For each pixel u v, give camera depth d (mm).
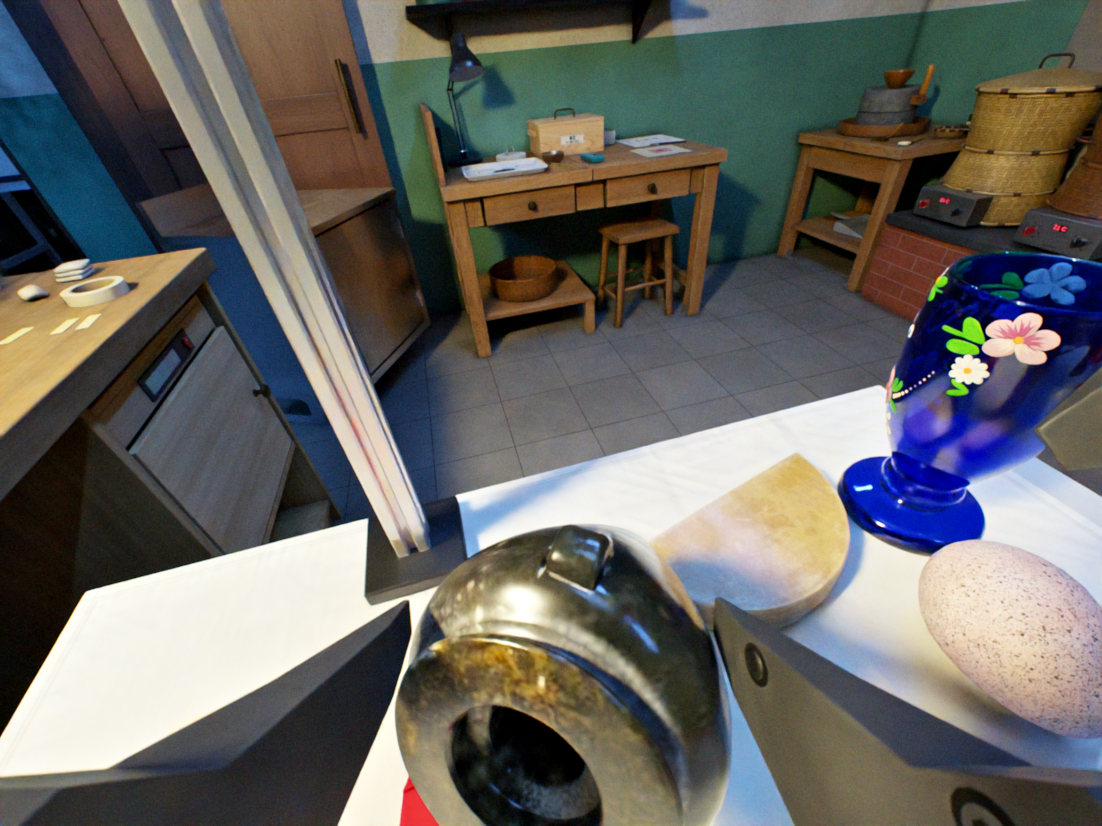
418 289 2015
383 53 1883
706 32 2137
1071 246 1541
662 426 1703
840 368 1907
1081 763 183
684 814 97
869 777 66
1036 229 1644
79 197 1902
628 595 101
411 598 263
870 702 72
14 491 629
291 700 75
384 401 1972
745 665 98
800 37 2254
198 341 932
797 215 2740
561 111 2174
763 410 1731
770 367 1951
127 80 1642
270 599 270
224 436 918
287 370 1714
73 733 220
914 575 251
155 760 62
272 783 69
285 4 1632
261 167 144
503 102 2092
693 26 2110
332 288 185
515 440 1704
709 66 2225
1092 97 1587
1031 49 1979
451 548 274
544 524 297
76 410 554
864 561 260
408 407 1923
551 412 1821
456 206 1767
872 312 2258
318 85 1786
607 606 98
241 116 135
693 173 1942
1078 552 254
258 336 1635
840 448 331
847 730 70
